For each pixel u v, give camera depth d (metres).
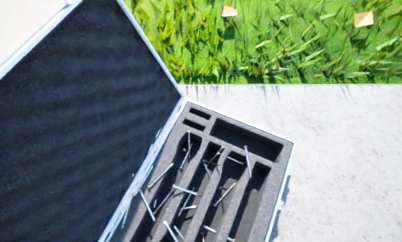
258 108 0.559
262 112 0.554
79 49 0.281
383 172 0.477
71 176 0.313
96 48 0.298
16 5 0.769
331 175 0.478
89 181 0.347
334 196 0.459
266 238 0.381
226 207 0.438
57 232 0.309
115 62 0.333
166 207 0.452
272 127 0.535
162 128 0.478
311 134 0.523
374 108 0.548
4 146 0.233
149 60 0.401
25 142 0.253
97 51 0.303
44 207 0.291
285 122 0.539
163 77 0.444
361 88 0.576
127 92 0.368
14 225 0.263
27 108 0.245
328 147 0.507
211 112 0.497
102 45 0.307
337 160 0.493
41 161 0.272
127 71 0.356
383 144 0.506
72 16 0.262
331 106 0.555
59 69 0.263
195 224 0.395
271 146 0.498
